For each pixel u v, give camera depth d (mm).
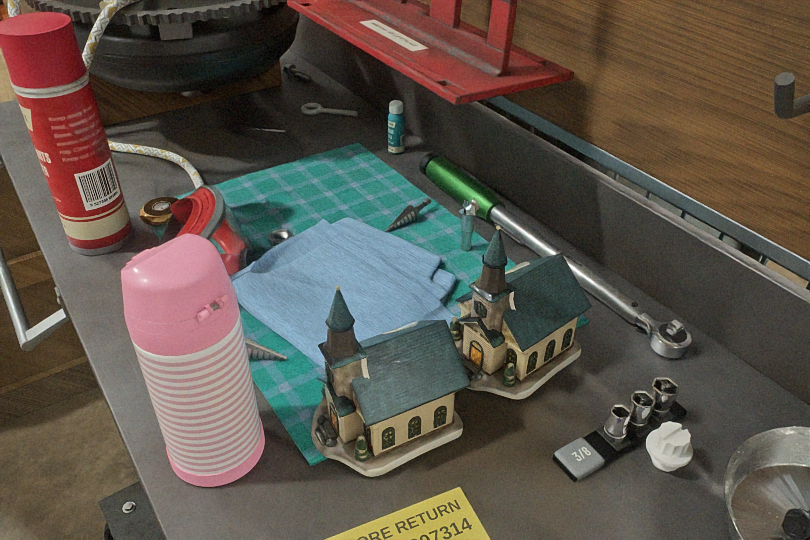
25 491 1476
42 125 639
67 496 1468
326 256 694
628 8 592
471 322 562
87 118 655
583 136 687
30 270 1442
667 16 563
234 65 828
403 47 673
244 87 1053
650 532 484
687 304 649
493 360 568
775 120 516
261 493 505
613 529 485
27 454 1551
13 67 609
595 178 694
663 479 518
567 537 480
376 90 1002
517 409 570
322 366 587
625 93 625
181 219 742
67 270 711
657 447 515
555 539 479
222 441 482
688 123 581
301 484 512
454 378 513
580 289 588
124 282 410
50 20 614
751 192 553
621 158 656
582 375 601
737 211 570
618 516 493
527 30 702
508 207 813
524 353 553
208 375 442
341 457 518
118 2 732
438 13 672
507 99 763
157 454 532
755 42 509
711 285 618
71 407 1660
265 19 840
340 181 847
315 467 524
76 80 633
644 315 640
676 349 608
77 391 1689
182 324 413
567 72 643
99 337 633
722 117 552
